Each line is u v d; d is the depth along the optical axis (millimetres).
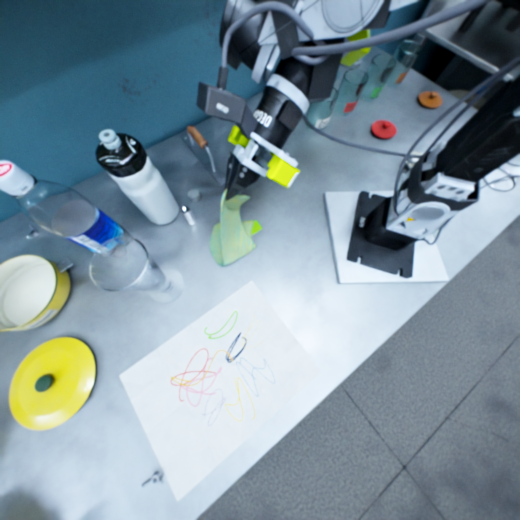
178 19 383
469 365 1069
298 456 944
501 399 1018
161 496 299
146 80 426
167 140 530
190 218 426
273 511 882
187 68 453
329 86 216
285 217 453
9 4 273
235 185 274
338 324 378
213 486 302
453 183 245
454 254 424
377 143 526
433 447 955
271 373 351
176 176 491
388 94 588
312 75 206
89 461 312
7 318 379
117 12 333
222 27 195
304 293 397
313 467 931
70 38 325
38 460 312
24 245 431
